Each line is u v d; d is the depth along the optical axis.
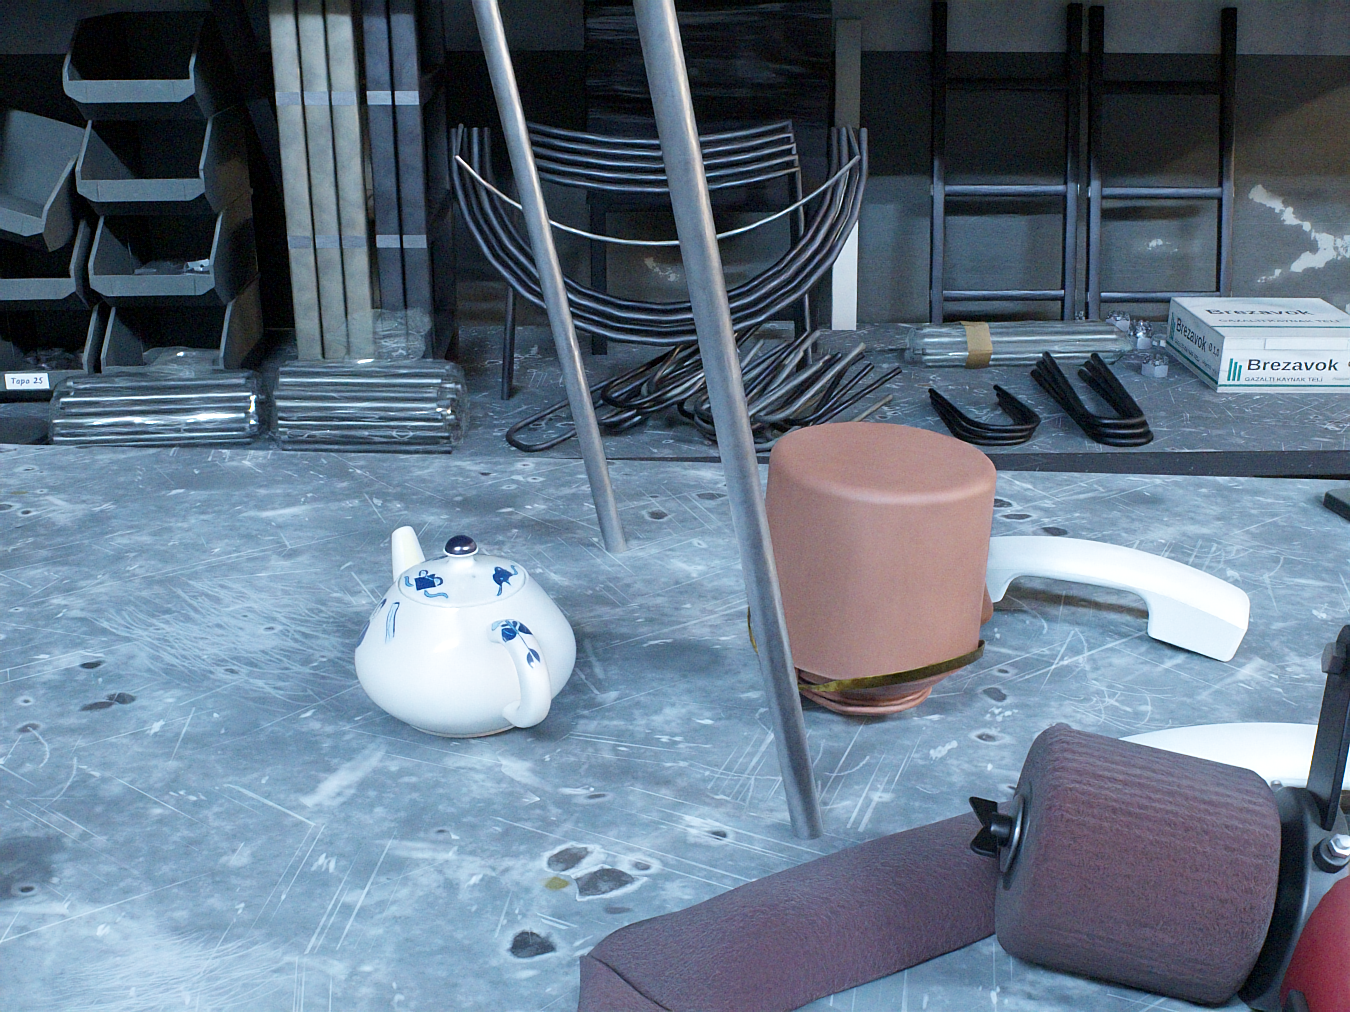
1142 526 1.148
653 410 2.367
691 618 0.993
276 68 2.270
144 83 2.369
